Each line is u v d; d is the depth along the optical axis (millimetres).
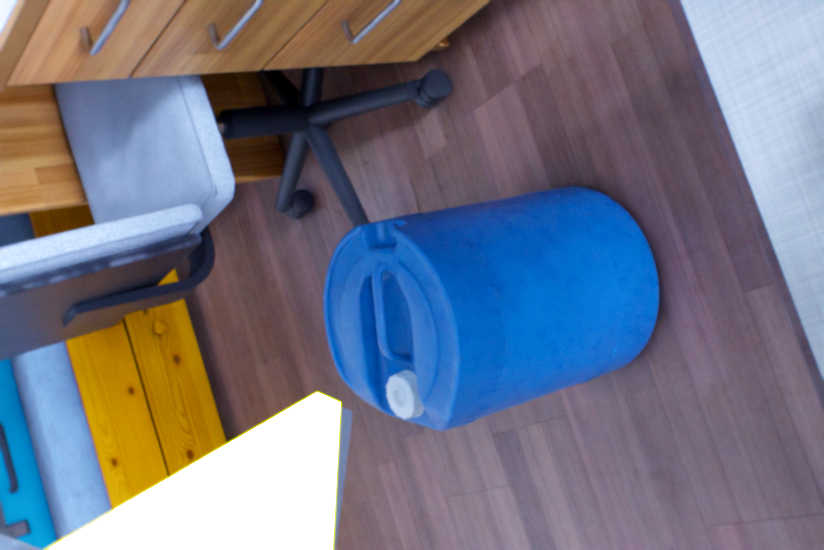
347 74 1860
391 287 1280
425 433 1870
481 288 1176
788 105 382
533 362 1236
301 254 2103
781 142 387
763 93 389
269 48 1355
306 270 2099
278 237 2165
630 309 1331
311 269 2083
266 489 101
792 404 1248
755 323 1270
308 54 1421
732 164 407
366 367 1307
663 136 1329
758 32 387
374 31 1416
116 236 1295
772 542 1308
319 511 103
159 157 1467
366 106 1674
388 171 1815
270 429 111
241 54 1345
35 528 2278
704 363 1342
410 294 1198
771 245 399
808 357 395
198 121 1397
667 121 1320
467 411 1210
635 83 1349
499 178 1590
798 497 1266
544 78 1477
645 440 1448
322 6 1285
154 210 1515
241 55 1348
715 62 404
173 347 2473
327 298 1348
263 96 2103
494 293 1183
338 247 1302
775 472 1286
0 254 1206
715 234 1292
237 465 102
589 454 1543
